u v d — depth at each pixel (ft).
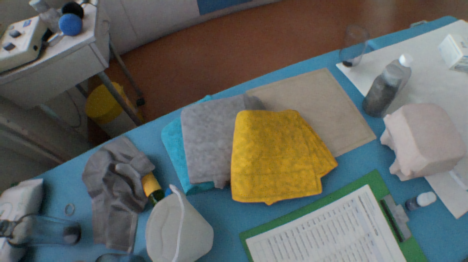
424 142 1.110
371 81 1.814
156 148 1.623
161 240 0.964
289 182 1.329
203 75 5.025
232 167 1.304
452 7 6.480
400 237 1.147
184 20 5.674
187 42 5.717
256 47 5.404
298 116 1.564
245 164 1.269
